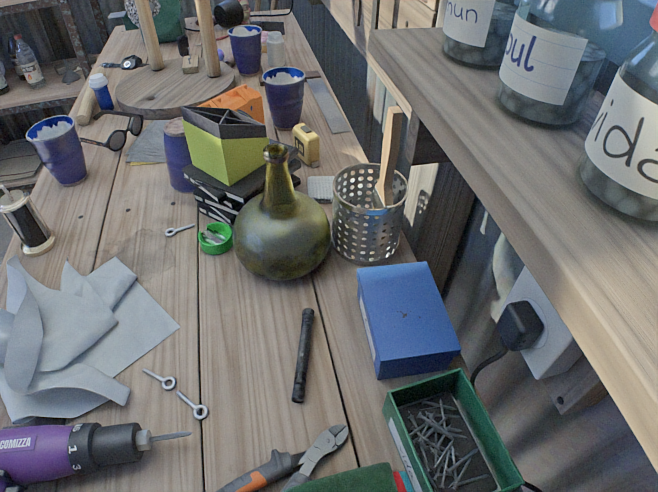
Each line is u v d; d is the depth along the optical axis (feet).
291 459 1.349
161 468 1.361
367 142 3.918
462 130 0.841
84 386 1.416
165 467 1.364
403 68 1.059
